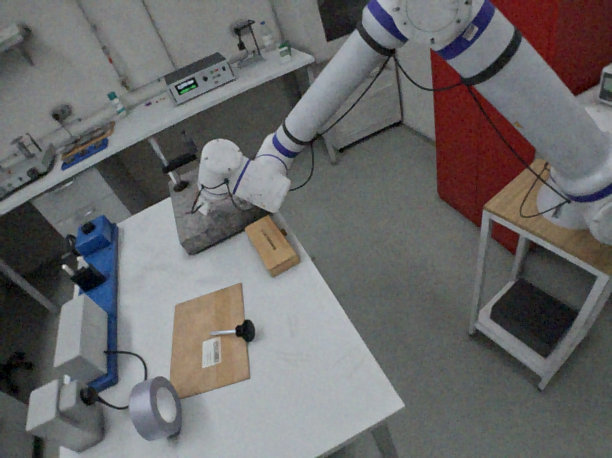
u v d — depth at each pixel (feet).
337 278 6.813
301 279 3.131
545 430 4.048
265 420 2.324
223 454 2.225
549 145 1.990
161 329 3.158
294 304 2.959
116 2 7.324
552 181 2.965
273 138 3.069
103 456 2.403
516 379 4.614
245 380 2.579
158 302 3.419
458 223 6.931
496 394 4.563
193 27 8.308
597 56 3.817
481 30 1.627
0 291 9.484
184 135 4.054
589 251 2.758
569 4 3.189
